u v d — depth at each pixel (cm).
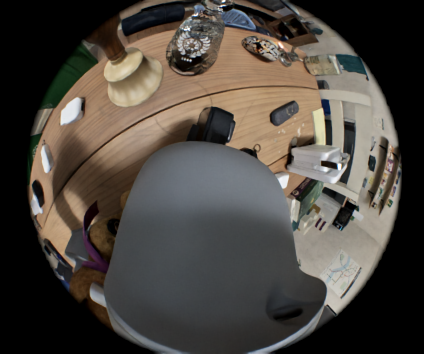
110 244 5.2
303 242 127.1
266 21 45.0
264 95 16.6
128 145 12.7
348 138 60.1
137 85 8.5
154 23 25.2
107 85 8.1
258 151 19.5
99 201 13.0
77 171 9.9
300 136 23.2
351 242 65.4
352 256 45.9
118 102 9.5
